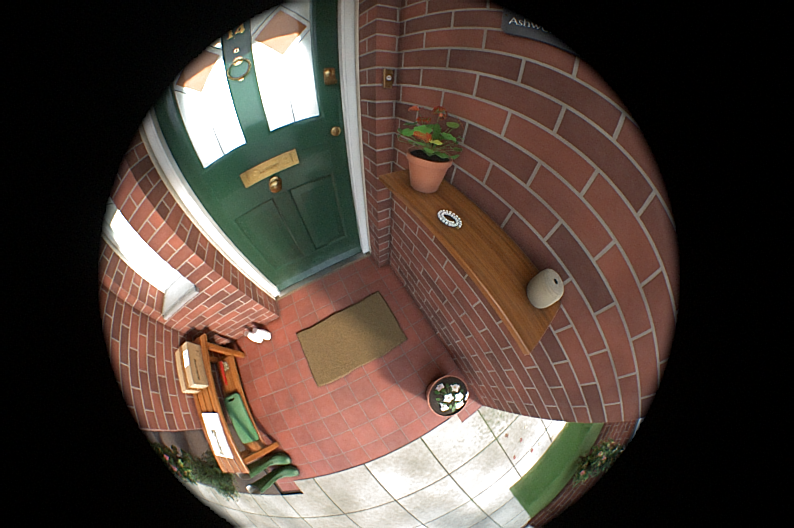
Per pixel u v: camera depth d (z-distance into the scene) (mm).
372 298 1343
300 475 611
